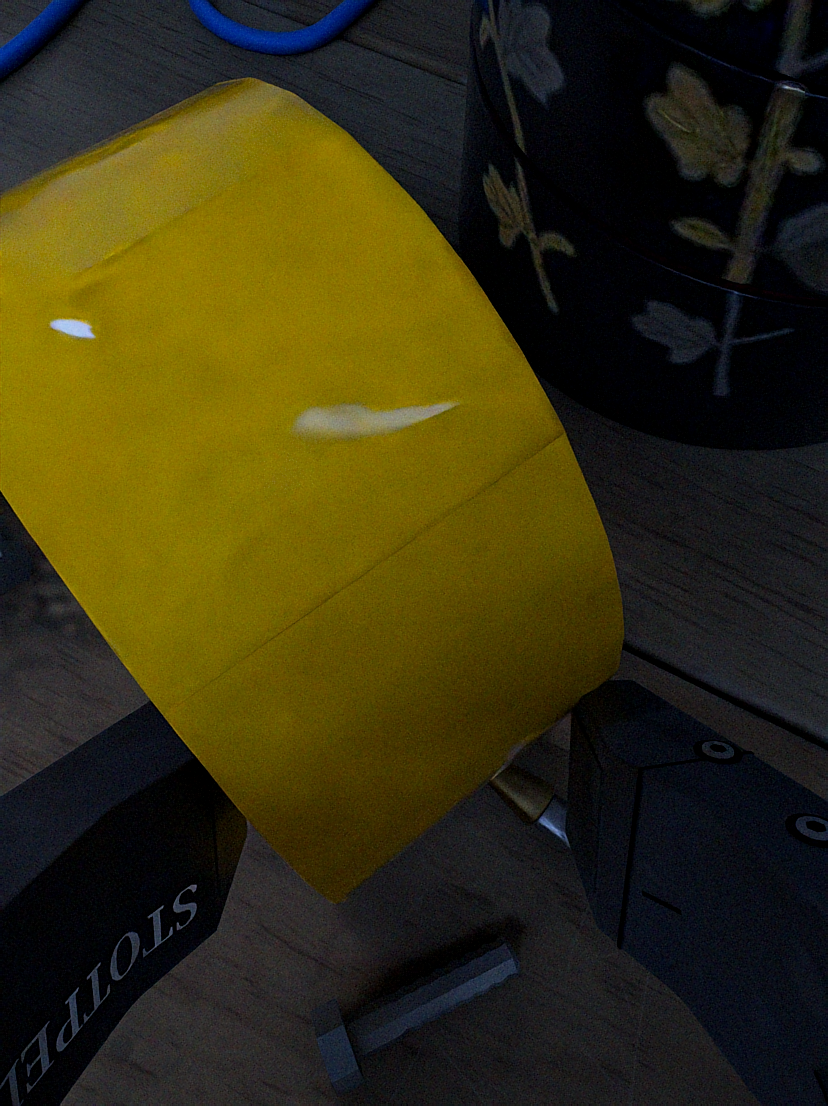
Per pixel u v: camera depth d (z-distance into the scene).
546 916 0.160
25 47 0.245
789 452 0.201
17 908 0.069
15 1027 0.070
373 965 0.156
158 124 0.093
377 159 0.236
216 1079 0.149
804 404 0.178
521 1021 0.153
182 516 0.072
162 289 0.076
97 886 0.081
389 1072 0.149
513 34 0.144
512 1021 0.153
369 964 0.156
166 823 0.089
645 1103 0.148
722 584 0.187
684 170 0.132
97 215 0.082
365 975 0.155
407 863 0.163
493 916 0.160
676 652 0.181
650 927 0.091
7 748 0.171
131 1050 0.150
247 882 0.161
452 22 0.260
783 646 0.182
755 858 0.074
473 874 0.163
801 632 0.183
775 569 0.189
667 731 0.097
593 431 0.202
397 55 0.255
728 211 0.134
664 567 0.189
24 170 0.233
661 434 0.199
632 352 0.177
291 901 0.160
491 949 0.151
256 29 0.248
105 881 0.082
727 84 0.116
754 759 0.091
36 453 0.071
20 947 0.070
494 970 0.149
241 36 0.248
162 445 0.072
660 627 0.183
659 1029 0.153
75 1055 0.079
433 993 0.147
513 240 0.180
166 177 0.084
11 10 0.258
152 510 0.071
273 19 0.259
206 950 0.157
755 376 0.170
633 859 0.092
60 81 0.247
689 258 0.146
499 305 0.204
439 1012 0.146
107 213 0.082
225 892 0.104
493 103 0.163
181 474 0.072
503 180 0.172
